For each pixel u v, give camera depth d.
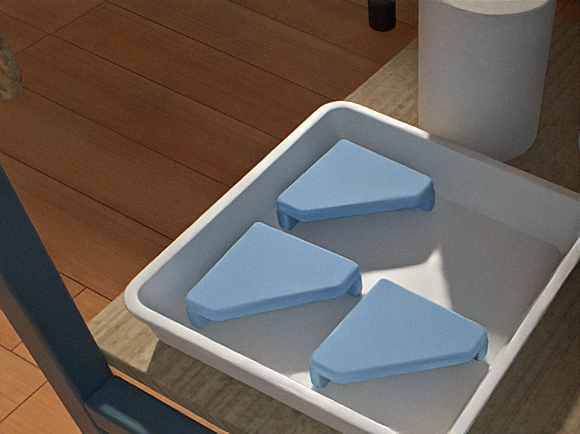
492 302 0.471
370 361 0.413
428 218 0.506
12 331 0.651
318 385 0.425
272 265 0.445
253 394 0.429
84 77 0.834
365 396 0.429
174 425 0.434
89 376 0.435
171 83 0.838
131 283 0.421
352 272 0.447
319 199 0.476
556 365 0.453
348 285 0.445
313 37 0.900
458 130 0.521
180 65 0.856
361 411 0.423
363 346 0.418
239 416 0.421
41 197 0.735
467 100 0.501
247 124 0.811
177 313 0.449
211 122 0.808
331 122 0.516
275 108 0.827
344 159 0.497
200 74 0.850
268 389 0.414
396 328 0.426
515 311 0.468
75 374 0.424
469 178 0.505
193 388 0.429
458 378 0.439
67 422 0.608
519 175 0.487
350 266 0.448
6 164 0.756
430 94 0.515
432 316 0.432
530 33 0.472
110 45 0.867
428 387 0.434
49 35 0.870
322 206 0.473
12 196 0.341
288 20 0.914
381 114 0.510
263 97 0.836
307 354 0.441
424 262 0.485
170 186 0.754
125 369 0.441
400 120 0.563
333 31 0.908
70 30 0.877
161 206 0.739
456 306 0.467
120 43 0.870
